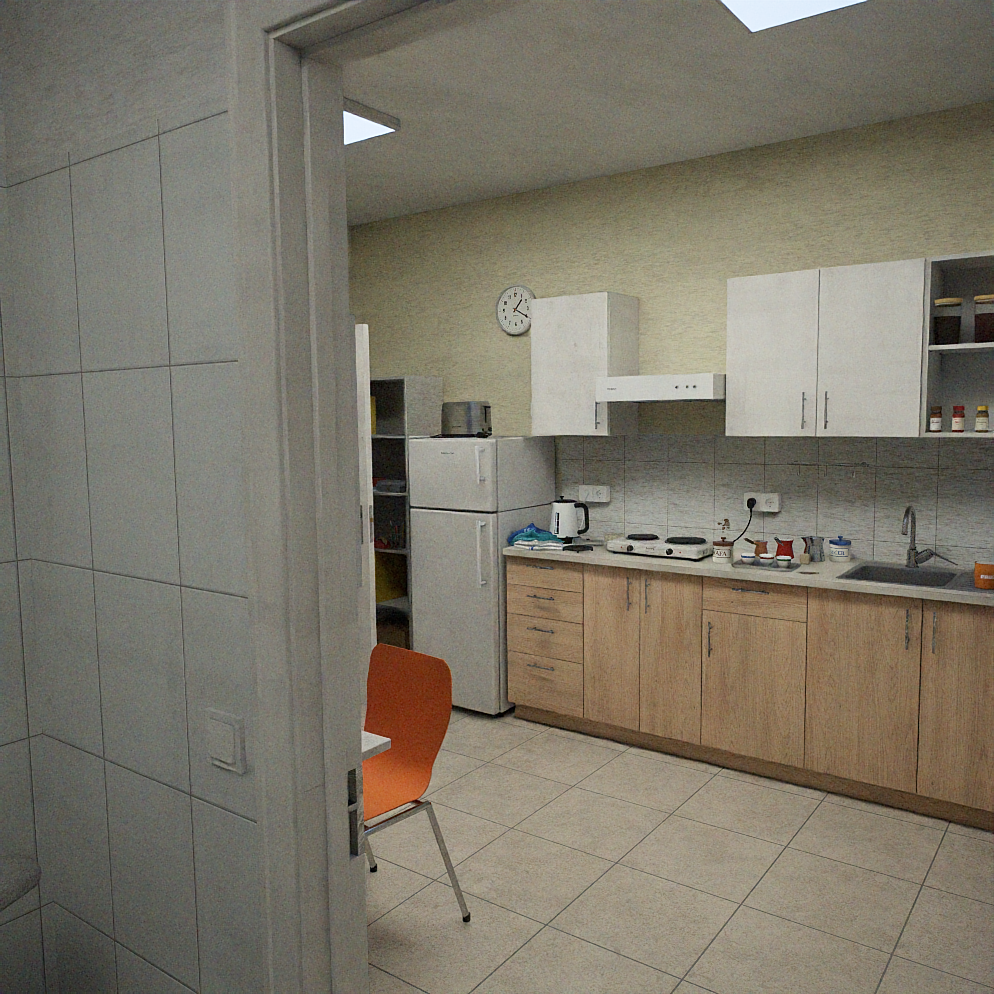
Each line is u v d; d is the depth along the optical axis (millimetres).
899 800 3400
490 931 2631
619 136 3849
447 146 3962
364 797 2535
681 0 2585
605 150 4052
